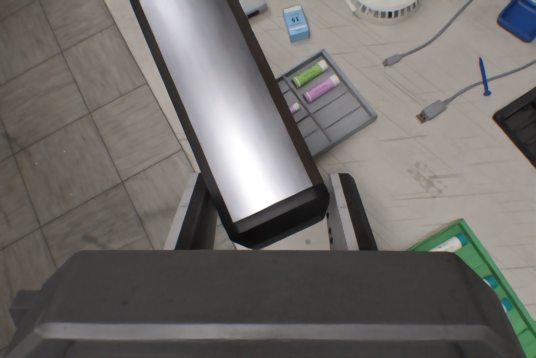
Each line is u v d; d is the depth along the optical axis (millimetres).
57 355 99
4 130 1722
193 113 160
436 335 96
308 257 113
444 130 599
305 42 662
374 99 623
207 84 161
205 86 161
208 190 164
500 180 571
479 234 552
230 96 159
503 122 576
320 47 657
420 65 633
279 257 113
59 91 1753
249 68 161
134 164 1625
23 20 1885
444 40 641
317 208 152
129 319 98
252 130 156
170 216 1550
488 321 99
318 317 98
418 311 100
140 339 96
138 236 1538
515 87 609
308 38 664
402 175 585
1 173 1664
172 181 1591
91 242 1547
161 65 167
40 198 1617
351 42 655
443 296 103
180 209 151
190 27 166
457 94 608
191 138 161
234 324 97
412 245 555
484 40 636
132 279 107
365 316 98
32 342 98
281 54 660
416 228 561
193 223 144
